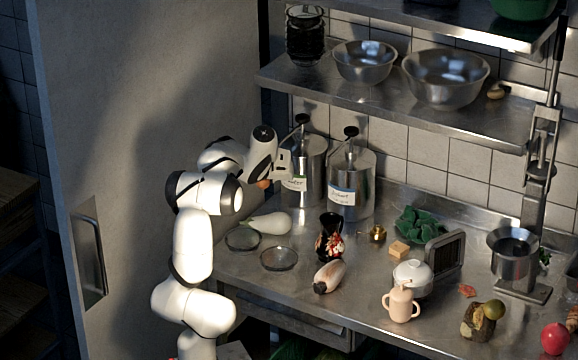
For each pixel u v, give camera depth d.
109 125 3.070
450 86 3.066
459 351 3.050
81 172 3.015
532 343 3.069
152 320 3.543
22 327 4.178
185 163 3.468
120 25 2.990
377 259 3.443
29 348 4.069
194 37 3.322
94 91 2.970
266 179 3.540
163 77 3.237
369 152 3.611
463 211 3.582
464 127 3.104
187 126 3.421
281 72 3.431
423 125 3.156
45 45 2.743
